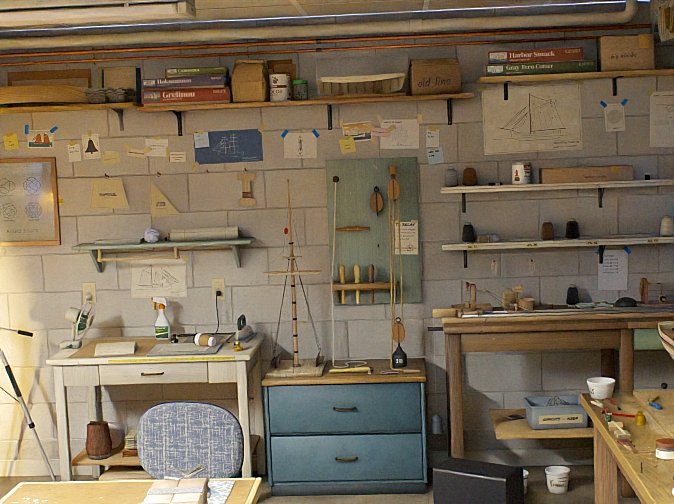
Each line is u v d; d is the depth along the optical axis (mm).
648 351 5671
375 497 5360
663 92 5520
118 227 5775
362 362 5667
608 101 5545
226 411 3689
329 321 5762
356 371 5426
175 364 5248
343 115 5637
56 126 5735
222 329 5800
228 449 3658
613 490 3898
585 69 5295
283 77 5392
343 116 5637
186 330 5812
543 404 5458
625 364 5134
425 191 5653
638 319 5143
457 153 5623
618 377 5695
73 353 5396
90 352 5404
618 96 5540
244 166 5698
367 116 5630
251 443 5627
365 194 5640
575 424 5290
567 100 5553
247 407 5248
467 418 5769
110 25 5634
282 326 5778
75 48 5686
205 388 5841
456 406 5207
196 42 5643
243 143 5684
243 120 5672
